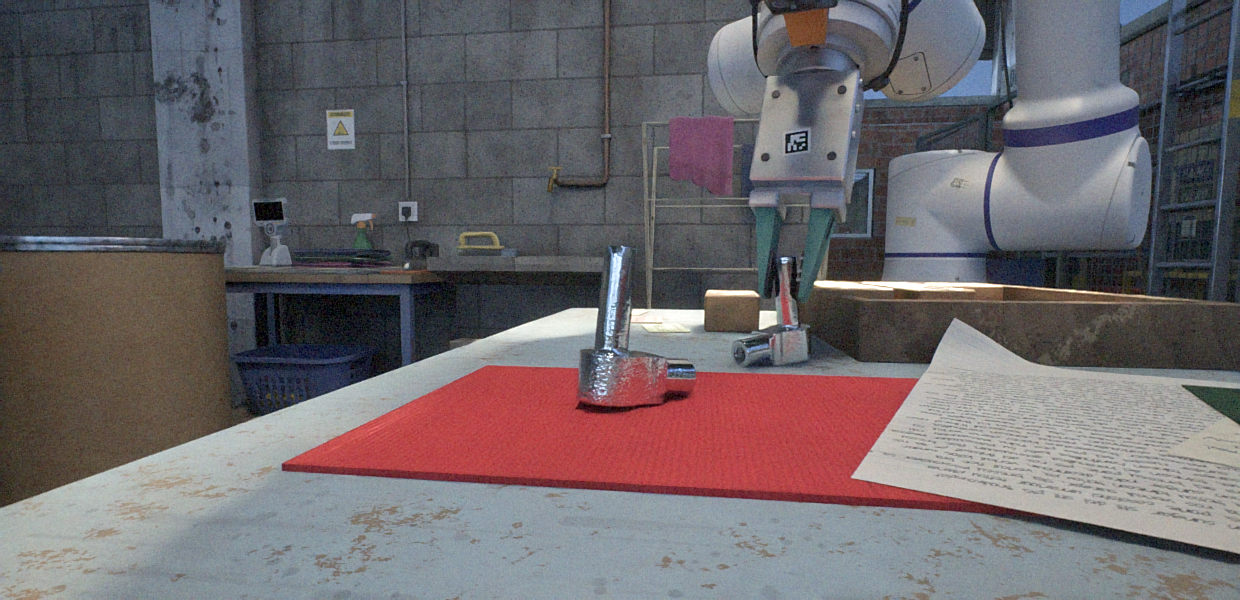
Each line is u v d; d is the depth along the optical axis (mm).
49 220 2866
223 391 1862
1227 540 148
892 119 12192
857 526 162
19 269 1493
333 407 289
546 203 2515
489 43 2492
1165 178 2925
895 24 416
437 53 2527
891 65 433
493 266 1947
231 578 134
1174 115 2897
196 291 1737
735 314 594
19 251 1490
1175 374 384
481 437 232
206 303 1776
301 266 2175
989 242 945
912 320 418
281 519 165
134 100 2748
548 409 276
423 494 183
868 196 8059
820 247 401
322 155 2640
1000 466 200
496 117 2514
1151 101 7850
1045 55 808
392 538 154
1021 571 139
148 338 1625
